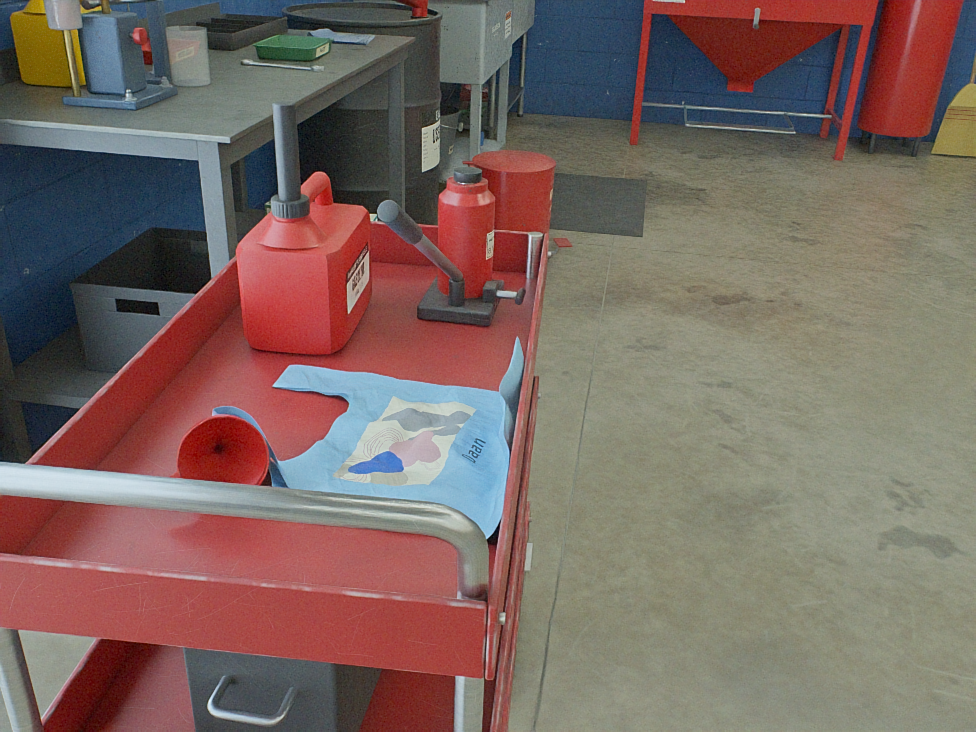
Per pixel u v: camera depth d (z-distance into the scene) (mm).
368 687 1027
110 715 1020
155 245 2399
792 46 5069
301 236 1171
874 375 2813
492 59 3886
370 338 1289
